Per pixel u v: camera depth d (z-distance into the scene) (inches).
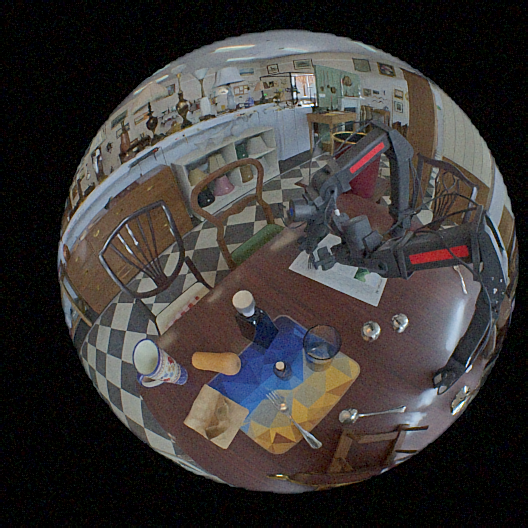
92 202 44.55
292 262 26.82
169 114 183.37
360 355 18.01
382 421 12.77
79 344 41.57
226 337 20.60
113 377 38.14
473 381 11.01
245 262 27.55
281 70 214.83
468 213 31.75
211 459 10.44
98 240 48.76
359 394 15.32
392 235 28.11
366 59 124.72
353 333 19.71
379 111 171.74
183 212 78.09
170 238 78.52
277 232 47.93
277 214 84.84
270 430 13.65
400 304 21.08
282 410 14.93
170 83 142.15
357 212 32.85
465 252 7.93
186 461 11.89
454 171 30.33
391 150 17.75
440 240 9.40
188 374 17.61
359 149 16.94
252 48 113.05
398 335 18.68
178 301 37.41
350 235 16.43
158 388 15.98
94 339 47.18
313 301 22.77
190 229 85.04
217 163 82.55
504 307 23.66
